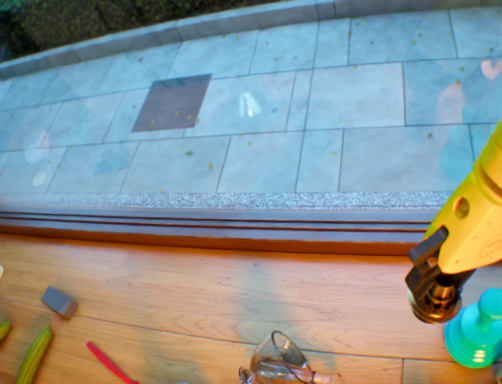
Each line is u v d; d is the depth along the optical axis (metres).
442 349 0.652
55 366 0.860
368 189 1.821
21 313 0.974
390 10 2.421
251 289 0.828
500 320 0.512
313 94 2.246
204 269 0.887
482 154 0.362
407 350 0.671
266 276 0.834
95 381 0.813
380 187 1.807
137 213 0.909
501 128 0.336
